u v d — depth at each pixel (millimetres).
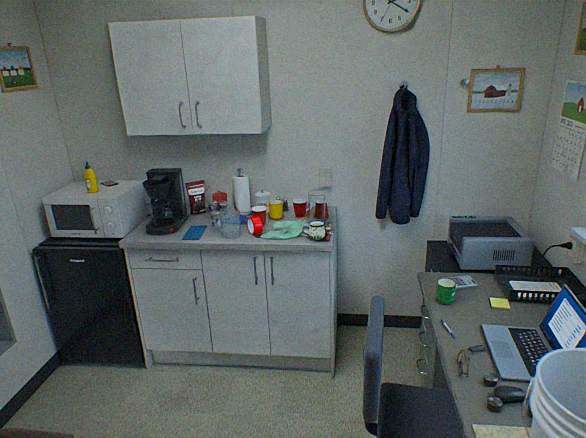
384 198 2697
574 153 2208
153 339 2759
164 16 2603
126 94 2489
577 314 1626
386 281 3044
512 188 2714
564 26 2345
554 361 1177
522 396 1489
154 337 2752
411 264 2976
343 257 3019
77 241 2673
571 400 1226
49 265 2630
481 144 2643
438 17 2431
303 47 2570
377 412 1581
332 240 2394
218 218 2561
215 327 2669
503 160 2661
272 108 2717
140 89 2469
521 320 1935
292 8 2503
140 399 2601
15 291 2534
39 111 2717
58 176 2897
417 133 2622
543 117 2548
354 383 2654
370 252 2981
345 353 2916
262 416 2443
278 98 2691
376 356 1490
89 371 2850
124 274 2594
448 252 2654
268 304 2565
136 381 2745
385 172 2590
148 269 2579
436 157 2702
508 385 1575
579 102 2169
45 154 2773
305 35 2546
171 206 2672
